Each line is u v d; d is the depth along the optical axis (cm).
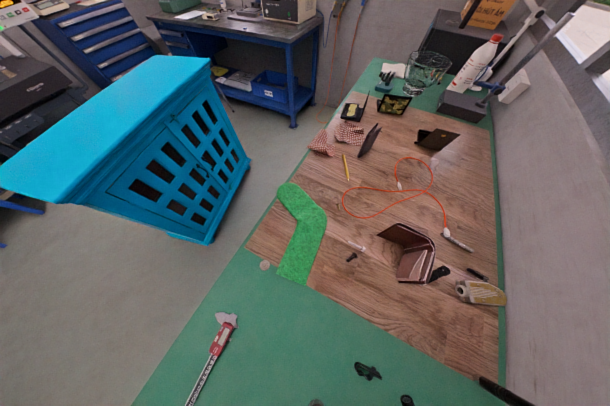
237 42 201.0
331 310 37.3
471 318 36.0
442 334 34.7
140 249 127.2
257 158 172.1
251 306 37.8
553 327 29.2
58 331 101.1
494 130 68.8
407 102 66.1
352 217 48.2
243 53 210.0
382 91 79.7
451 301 37.7
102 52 147.4
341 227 46.8
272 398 30.4
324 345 34.2
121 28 150.8
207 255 124.9
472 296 35.1
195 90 82.4
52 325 102.6
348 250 43.7
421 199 51.0
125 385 89.4
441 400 29.8
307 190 52.8
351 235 45.6
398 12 119.9
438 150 60.5
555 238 34.8
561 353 26.7
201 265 121.4
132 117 59.0
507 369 32.6
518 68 53.3
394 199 51.0
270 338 34.9
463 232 45.7
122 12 146.4
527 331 32.5
